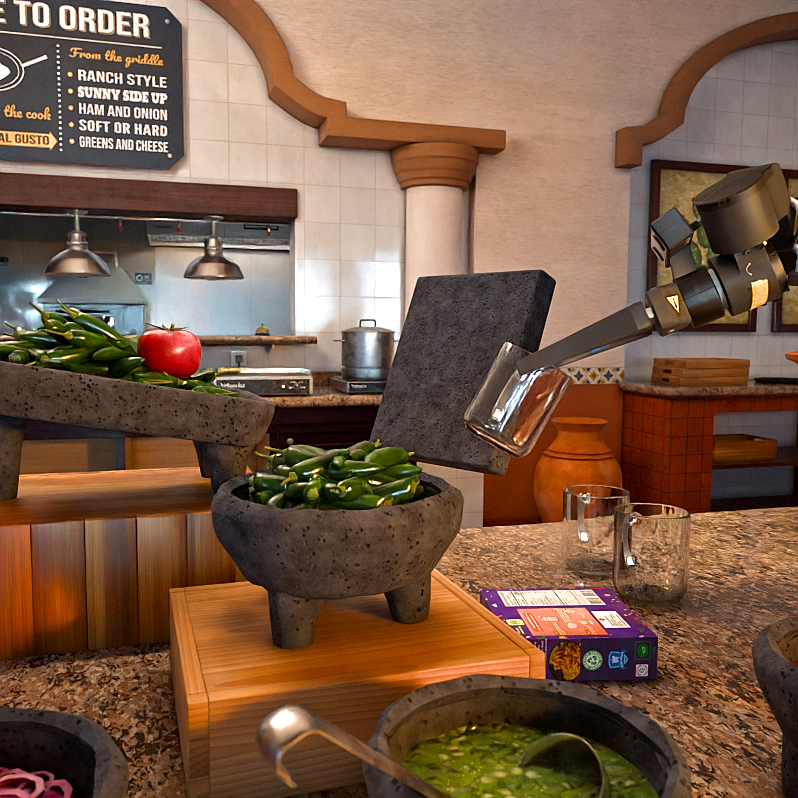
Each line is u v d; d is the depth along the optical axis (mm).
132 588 721
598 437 4296
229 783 479
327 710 495
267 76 4098
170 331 811
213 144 4124
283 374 3838
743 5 4798
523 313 925
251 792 484
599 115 4602
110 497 803
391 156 4355
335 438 3797
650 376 4966
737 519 1234
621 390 4804
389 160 4387
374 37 4204
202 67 4076
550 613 712
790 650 531
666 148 4853
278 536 513
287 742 284
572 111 4553
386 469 605
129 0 3953
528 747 420
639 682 657
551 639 653
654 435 4514
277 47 3943
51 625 702
